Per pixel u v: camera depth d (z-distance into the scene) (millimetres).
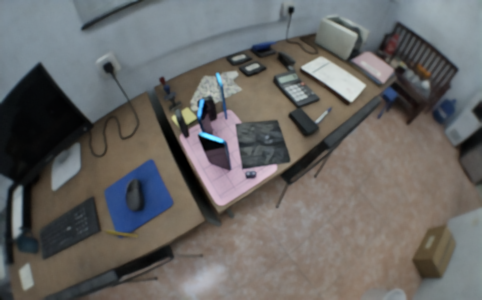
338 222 1086
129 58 571
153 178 504
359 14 1145
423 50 1462
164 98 676
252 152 548
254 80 741
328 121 619
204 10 599
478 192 949
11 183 397
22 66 250
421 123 1586
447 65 1217
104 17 374
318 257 968
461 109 1218
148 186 490
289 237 1057
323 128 601
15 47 188
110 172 515
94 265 342
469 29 615
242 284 899
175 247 1020
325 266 929
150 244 402
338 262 933
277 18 827
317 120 609
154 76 712
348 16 1101
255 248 1026
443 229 721
